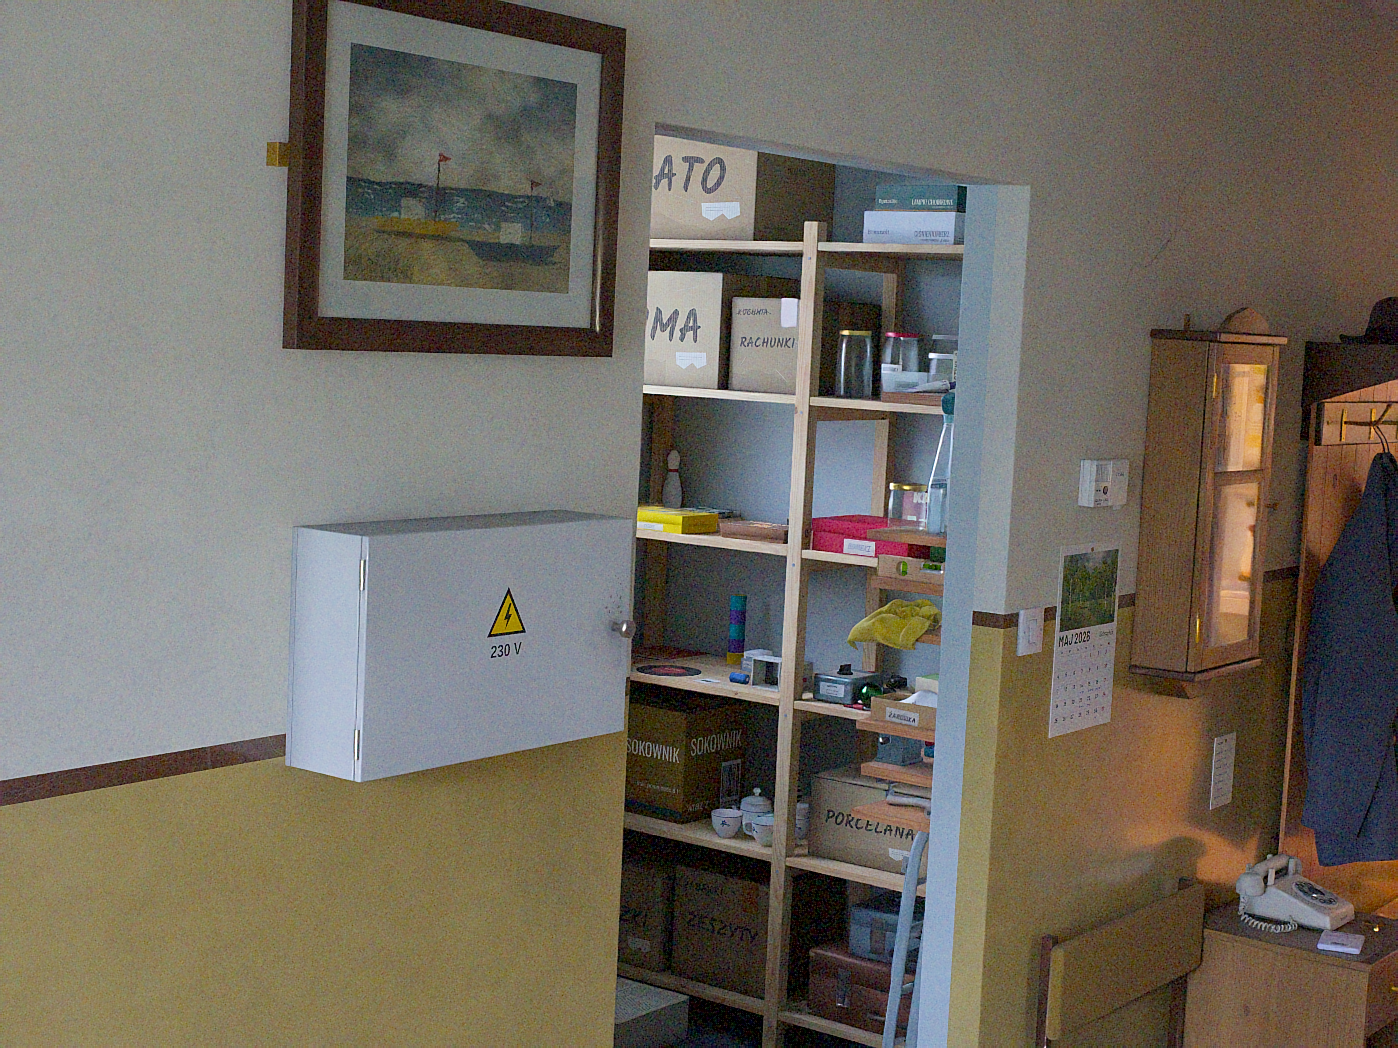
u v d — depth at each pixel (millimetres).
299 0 2181
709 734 5703
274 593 2263
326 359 2292
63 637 2052
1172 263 3973
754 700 5387
